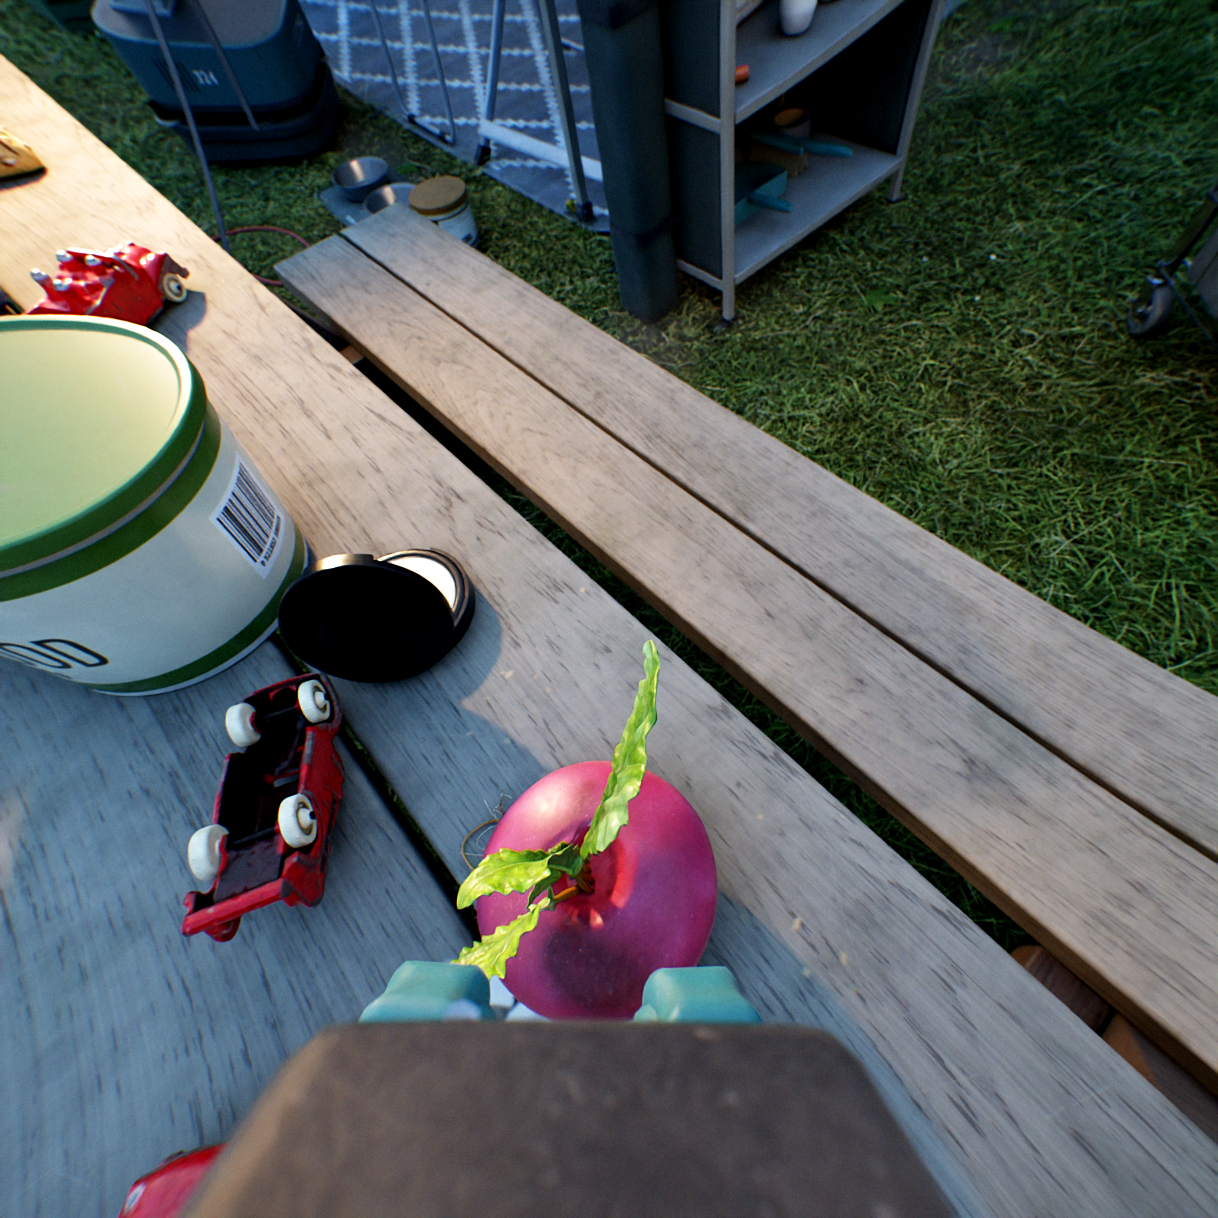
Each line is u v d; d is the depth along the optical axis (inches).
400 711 13.60
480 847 11.96
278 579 14.71
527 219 79.34
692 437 33.34
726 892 11.09
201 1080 10.76
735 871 11.24
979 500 49.61
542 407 35.84
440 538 15.94
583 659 13.72
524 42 104.08
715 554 29.37
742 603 27.87
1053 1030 9.80
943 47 85.55
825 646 26.38
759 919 10.83
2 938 12.32
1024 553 47.74
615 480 32.44
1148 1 80.73
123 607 12.33
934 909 10.63
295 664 15.65
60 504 11.15
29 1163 10.76
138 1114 10.73
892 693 25.04
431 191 74.20
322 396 19.29
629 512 31.25
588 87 94.88
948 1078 9.62
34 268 23.89
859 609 27.25
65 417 12.31
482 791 12.50
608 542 30.45
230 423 19.09
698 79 52.17
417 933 11.33
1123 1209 9.11
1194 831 21.75
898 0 56.98
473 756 12.89
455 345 39.57
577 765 10.88
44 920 12.35
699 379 61.55
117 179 26.80
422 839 41.61
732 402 59.10
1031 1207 9.10
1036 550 47.75
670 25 51.46
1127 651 24.90
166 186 91.08
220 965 11.50
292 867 10.12
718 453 32.55
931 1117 9.45
